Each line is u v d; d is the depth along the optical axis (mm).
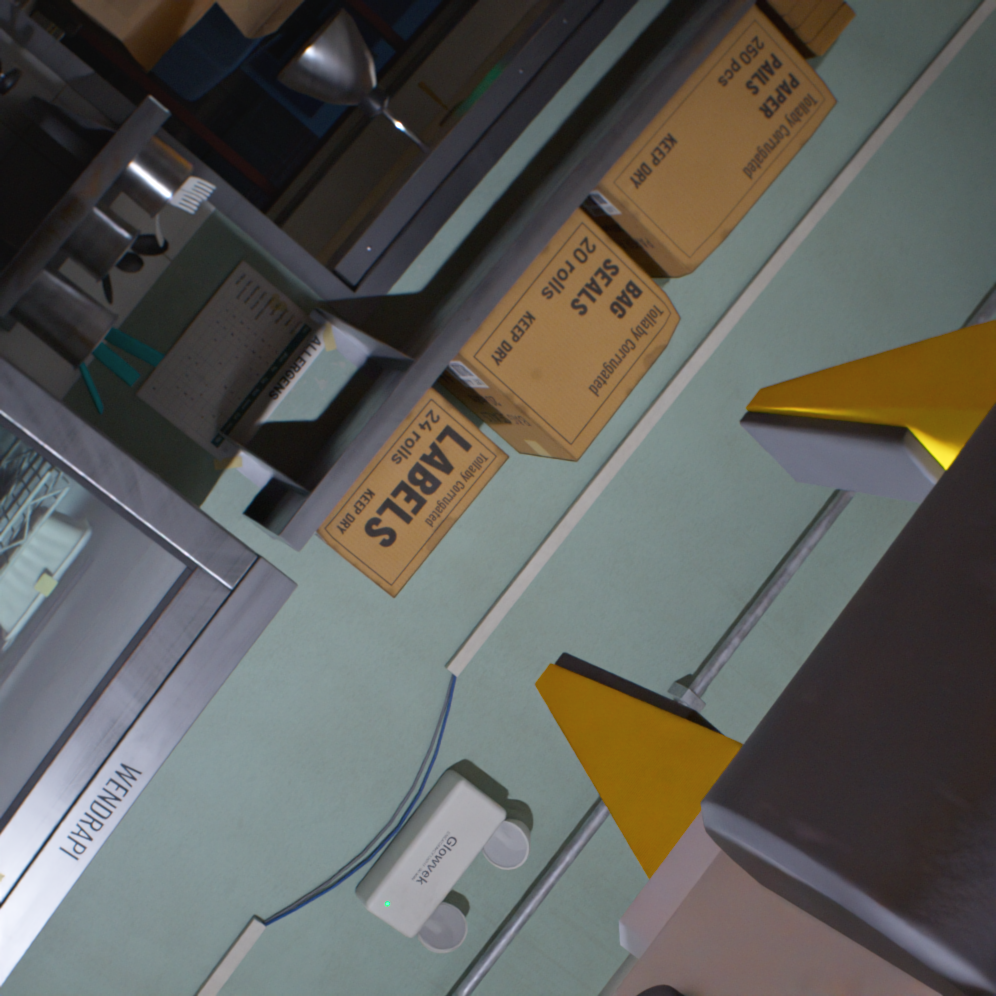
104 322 2094
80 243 2073
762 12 2383
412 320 2500
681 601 2846
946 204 2808
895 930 78
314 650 2608
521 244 2250
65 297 2060
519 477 2655
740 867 106
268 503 2502
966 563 83
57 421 1646
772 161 2371
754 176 2368
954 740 79
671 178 2320
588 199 2378
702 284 2674
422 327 2486
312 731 2649
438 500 2346
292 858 2703
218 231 2336
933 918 77
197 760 2585
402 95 6428
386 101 2421
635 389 2687
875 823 79
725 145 2334
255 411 2443
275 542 2526
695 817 134
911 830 78
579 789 2880
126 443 2383
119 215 2269
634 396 2690
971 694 79
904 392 150
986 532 83
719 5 2245
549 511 2695
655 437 2729
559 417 2371
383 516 2324
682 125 2297
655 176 2310
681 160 2316
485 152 2455
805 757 83
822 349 2801
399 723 2706
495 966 2923
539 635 2758
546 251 2287
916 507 2980
